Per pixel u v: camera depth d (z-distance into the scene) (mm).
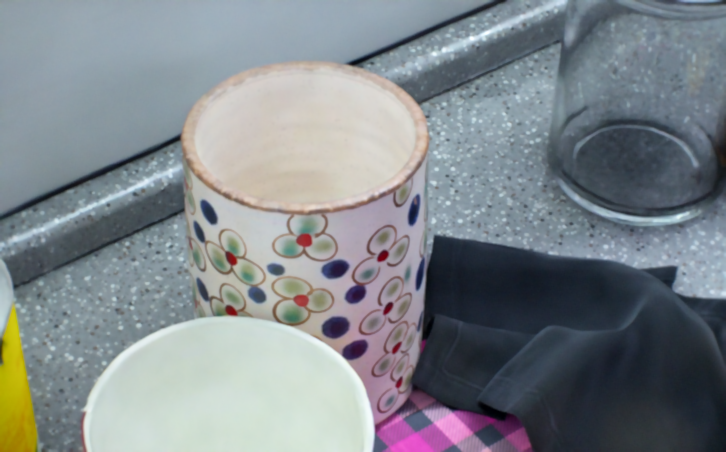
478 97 754
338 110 600
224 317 561
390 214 548
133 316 651
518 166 722
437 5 742
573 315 642
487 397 606
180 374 571
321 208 534
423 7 737
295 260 546
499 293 650
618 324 626
